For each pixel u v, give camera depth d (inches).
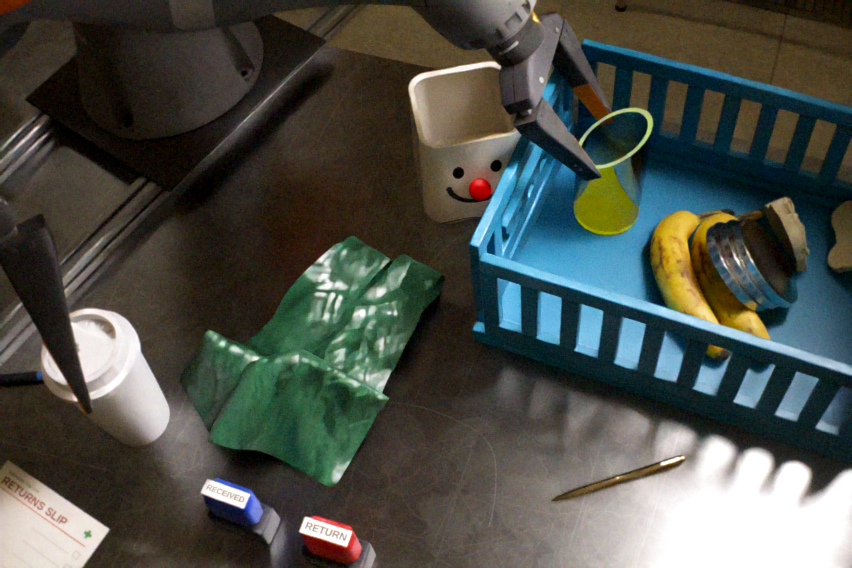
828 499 34.65
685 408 36.84
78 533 36.33
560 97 39.44
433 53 100.67
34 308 20.58
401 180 44.23
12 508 37.09
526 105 34.13
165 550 35.77
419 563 34.79
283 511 36.27
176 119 44.37
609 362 36.33
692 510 34.95
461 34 32.58
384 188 44.07
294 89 47.92
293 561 35.19
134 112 44.01
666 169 42.74
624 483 35.74
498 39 32.83
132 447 38.18
